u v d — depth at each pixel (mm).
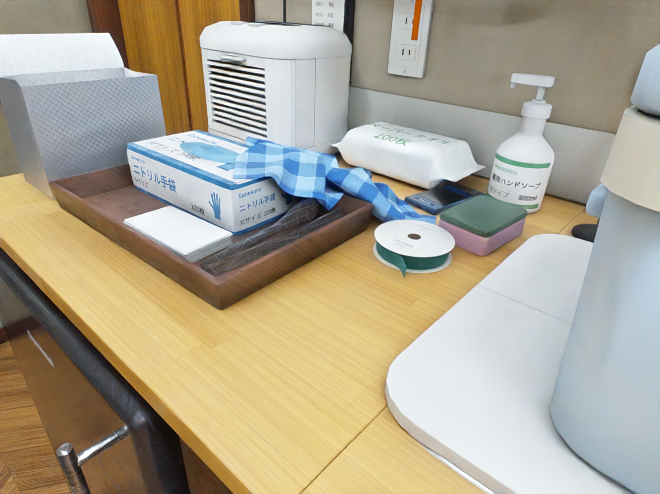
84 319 366
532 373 312
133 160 573
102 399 371
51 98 531
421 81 738
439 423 271
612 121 579
